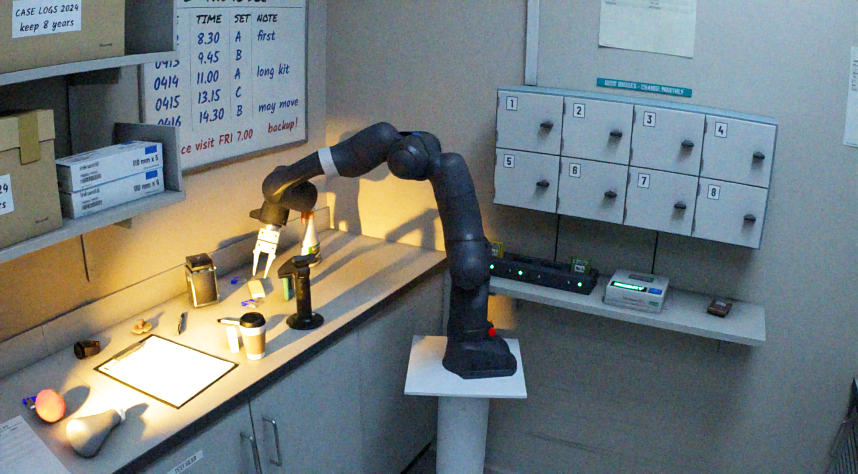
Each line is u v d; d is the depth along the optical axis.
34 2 0.912
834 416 1.666
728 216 1.514
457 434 1.801
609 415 2.075
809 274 1.620
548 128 1.686
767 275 1.689
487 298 1.722
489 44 1.919
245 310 1.682
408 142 1.552
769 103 1.557
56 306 1.357
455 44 1.973
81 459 0.978
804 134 1.528
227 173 1.885
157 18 1.267
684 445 1.963
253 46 1.856
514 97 1.712
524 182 1.770
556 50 1.823
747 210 1.484
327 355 1.603
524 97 1.699
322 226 2.377
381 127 1.615
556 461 2.234
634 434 2.047
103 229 1.475
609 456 2.118
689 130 1.506
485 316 1.728
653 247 1.848
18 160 0.964
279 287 1.850
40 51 0.957
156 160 1.333
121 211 1.211
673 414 1.956
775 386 1.753
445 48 1.994
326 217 2.391
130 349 1.388
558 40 1.811
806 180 1.559
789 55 1.487
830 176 1.518
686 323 1.599
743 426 1.839
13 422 1.036
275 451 1.448
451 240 1.623
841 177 1.501
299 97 2.118
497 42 1.905
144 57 1.184
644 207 1.622
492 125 1.994
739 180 1.474
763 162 1.430
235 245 1.953
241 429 1.319
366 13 2.093
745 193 1.475
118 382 1.261
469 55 1.962
